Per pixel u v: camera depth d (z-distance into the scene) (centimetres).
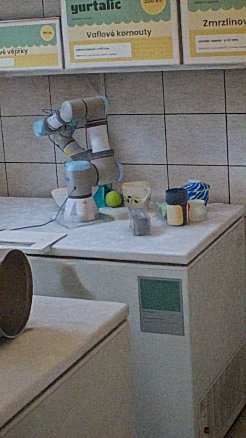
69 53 308.4
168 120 331.2
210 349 291.1
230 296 310.4
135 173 342.5
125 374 224.7
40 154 358.4
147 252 270.5
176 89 326.7
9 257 212.5
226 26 282.2
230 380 313.9
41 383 182.5
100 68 306.9
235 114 319.5
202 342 282.8
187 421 279.8
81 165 307.2
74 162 312.1
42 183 361.4
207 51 287.0
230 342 312.8
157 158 337.0
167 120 331.3
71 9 303.8
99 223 309.1
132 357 282.5
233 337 316.2
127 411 226.8
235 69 315.3
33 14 343.9
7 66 320.2
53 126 322.2
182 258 265.8
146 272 272.6
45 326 211.9
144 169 340.4
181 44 292.8
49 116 325.7
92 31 302.6
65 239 290.9
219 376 301.7
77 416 199.5
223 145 324.4
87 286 283.0
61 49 309.7
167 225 299.8
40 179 361.4
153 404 283.6
